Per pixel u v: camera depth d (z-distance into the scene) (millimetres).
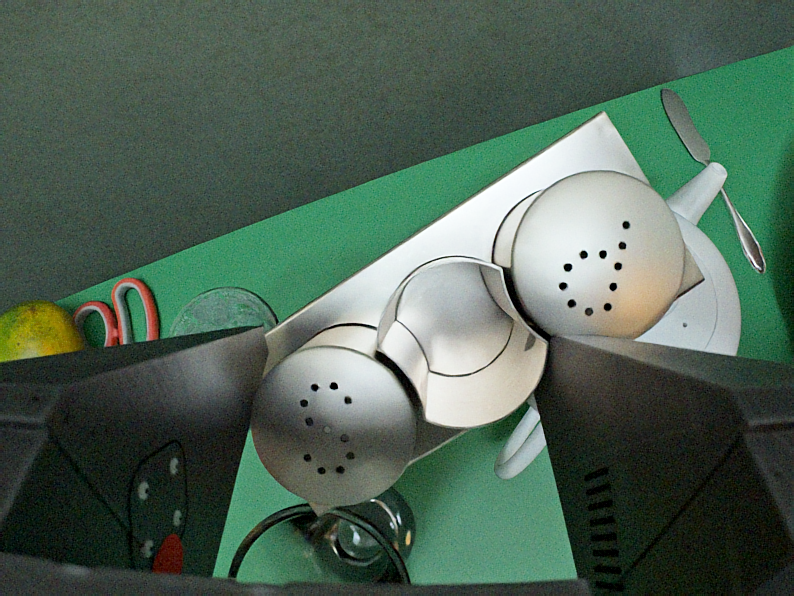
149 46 415
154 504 75
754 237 366
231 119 543
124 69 429
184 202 670
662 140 392
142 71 438
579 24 551
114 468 64
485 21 509
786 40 686
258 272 393
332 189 761
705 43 648
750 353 345
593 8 529
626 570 76
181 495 85
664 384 68
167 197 646
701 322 240
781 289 354
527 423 318
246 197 708
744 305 354
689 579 58
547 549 327
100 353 81
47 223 608
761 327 349
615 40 596
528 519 333
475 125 704
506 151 401
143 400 73
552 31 552
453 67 569
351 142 657
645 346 93
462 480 343
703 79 403
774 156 380
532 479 339
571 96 698
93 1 354
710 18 594
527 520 333
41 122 450
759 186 375
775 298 353
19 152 475
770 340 346
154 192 625
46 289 772
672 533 64
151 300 385
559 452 113
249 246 399
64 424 54
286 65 491
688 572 59
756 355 344
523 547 328
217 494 103
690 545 59
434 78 579
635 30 585
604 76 669
